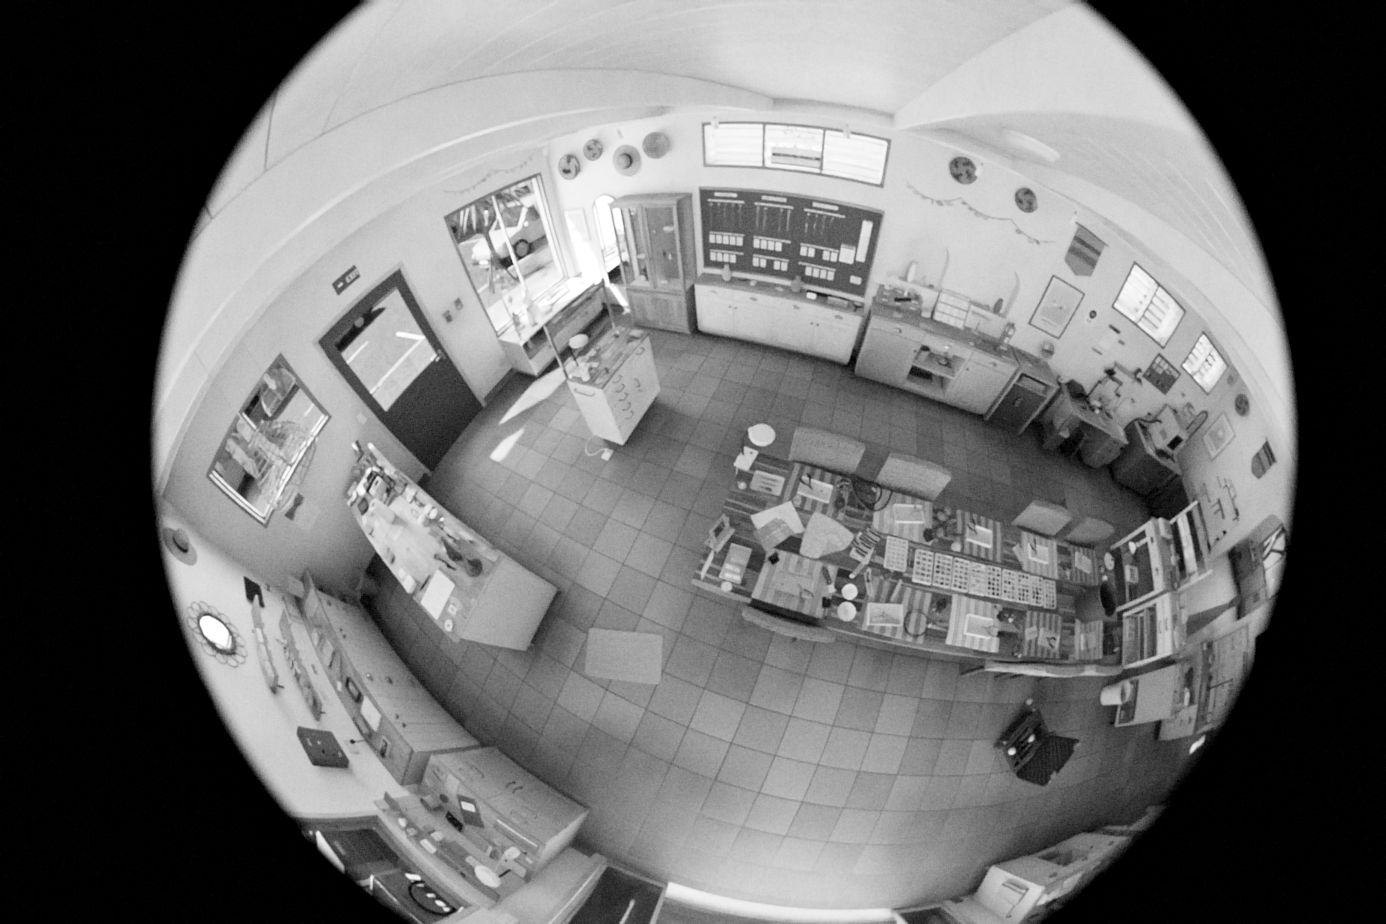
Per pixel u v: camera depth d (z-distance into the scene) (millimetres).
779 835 1250
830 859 1050
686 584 2489
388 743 780
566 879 663
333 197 209
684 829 1298
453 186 2096
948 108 454
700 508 2886
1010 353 2833
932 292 3001
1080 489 2742
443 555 1651
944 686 1836
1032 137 617
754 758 1671
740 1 235
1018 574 1623
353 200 605
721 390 3735
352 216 647
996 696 1672
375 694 1036
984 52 181
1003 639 1398
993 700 1658
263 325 736
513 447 3323
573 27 255
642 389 3216
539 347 3861
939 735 1592
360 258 1516
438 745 1095
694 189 3050
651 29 353
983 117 308
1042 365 2731
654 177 3031
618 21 278
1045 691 1546
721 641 2219
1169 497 1909
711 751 1712
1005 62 143
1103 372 2379
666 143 2613
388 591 2201
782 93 1619
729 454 3218
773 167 2596
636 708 1899
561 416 3571
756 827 1308
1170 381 1649
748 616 1460
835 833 1210
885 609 1637
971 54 223
